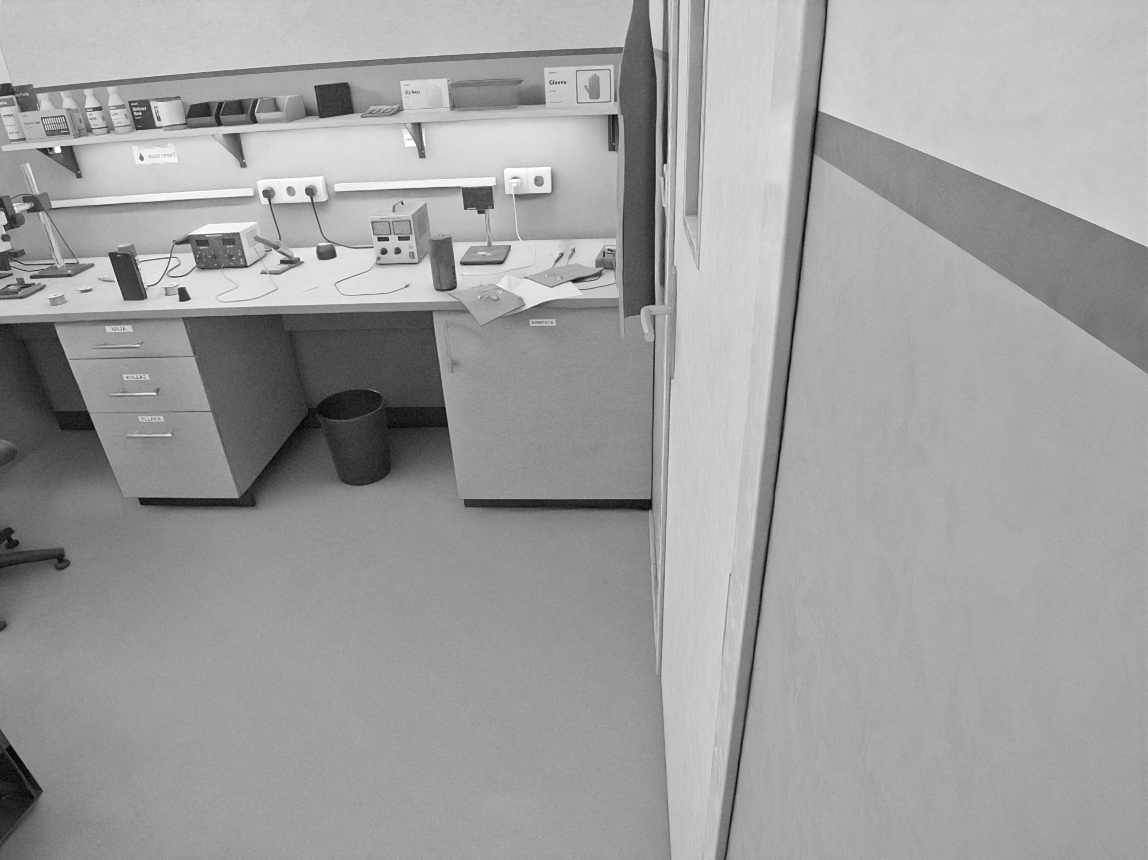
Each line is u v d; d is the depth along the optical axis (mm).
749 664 517
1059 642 148
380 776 1630
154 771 1650
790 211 357
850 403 293
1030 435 160
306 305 2121
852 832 285
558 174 2545
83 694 1858
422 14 2310
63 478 2844
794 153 343
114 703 1831
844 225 297
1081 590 141
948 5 194
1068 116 142
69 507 2655
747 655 513
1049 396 152
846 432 298
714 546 744
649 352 2157
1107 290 132
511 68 2379
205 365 2313
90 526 2542
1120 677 128
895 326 242
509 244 2624
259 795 1592
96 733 1747
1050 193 150
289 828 1521
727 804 603
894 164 240
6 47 2408
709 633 788
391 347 2921
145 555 2383
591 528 2429
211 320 2347
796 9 321
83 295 2331
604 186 2557
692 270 962
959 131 191
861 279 277
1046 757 151
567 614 2075
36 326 2925
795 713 387
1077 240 141
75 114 2368
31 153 2595
